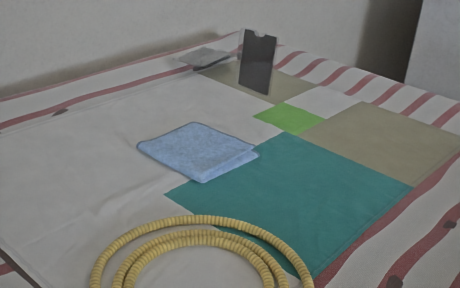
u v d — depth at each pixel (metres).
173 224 0.623
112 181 0.705
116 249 0.576
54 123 0.840
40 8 0.995
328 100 0.986
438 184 0.752
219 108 0.928
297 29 1.682
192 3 1.290
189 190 0.698
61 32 1.046
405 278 0.577
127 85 0.993
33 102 0.886
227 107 0.933
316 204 0.687
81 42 1.090
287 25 1.631
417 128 0.907
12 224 0.613
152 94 0.962
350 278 0.570
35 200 0.657
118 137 0.812
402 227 0.656
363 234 0.639
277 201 0.688
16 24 0.970
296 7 1.633
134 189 0.687
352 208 0.684
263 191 0.707
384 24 2.153
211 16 1.358
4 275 0.541
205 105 0.935
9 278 0.539
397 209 0.691
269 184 0.722
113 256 0.576
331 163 0.783
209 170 0.720
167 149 0.767
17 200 0.654
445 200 0.716
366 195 0.714
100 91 0.960
